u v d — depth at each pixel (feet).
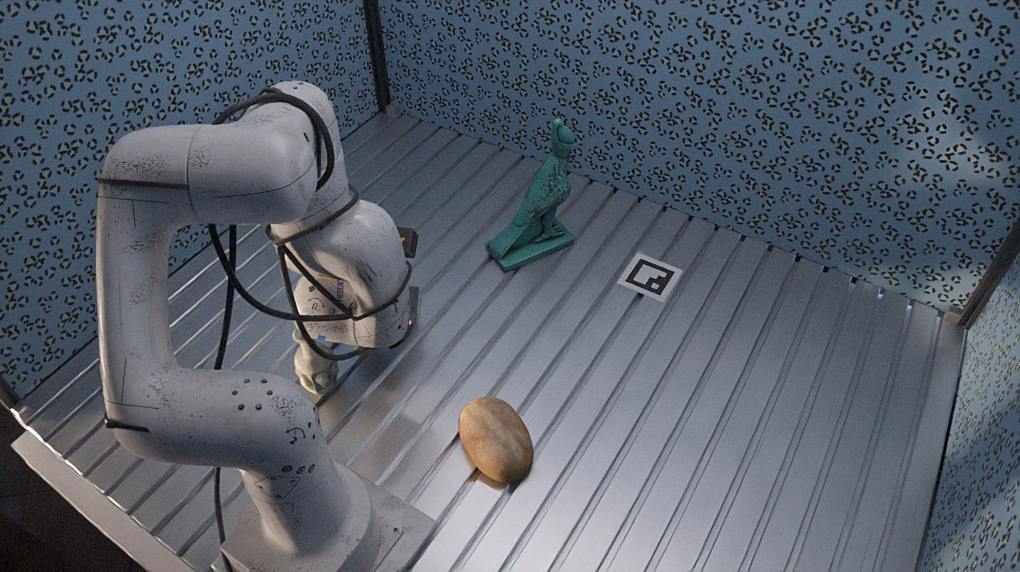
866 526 2.516
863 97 2.837
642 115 3.504
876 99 2.811
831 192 3.198
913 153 2.862
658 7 3.089
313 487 1.994
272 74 3.562
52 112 2.610
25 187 2.626
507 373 3.078
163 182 1.721
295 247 2.208
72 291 2.999
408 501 2.657
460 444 2.800
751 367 3.090
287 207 1.769
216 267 3.502
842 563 2.422
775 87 3.030
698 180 3.569
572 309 3.286
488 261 3.553
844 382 2.974
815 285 3.376
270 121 1.794
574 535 2.572
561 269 3.465
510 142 4.104
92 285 3.083
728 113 3.238
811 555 2.449
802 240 3.450
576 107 3.692
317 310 2.407
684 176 3.600
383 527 2.504
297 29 3.586
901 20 2.560
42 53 2.480
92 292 3.097
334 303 2.299
